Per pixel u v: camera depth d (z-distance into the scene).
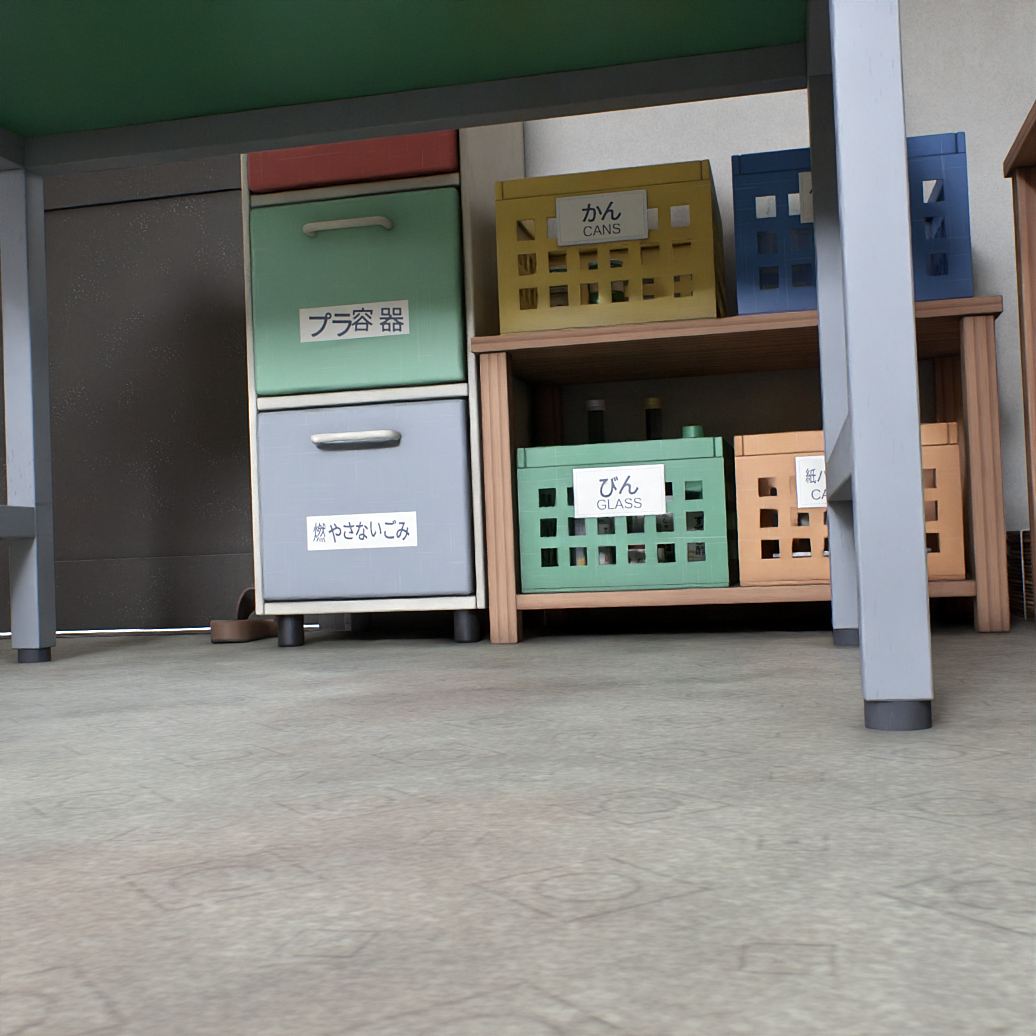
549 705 1.049
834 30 0.854
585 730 0.896
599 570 1.763
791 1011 0.345
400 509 1.816
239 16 1.417
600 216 1.768
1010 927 0.411
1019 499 2.015
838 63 0.853
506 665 1.436
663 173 1.754
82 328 2.506
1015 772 0.675
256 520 1.882
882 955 0.388
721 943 0.406
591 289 1.826
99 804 0.688
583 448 1.772
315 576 1.844
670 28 1.497
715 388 2.128
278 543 1.858
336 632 2.214
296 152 1.863
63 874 0.533
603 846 0.545
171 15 1.408
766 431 2.107
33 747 0.920
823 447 1.697
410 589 1.810
